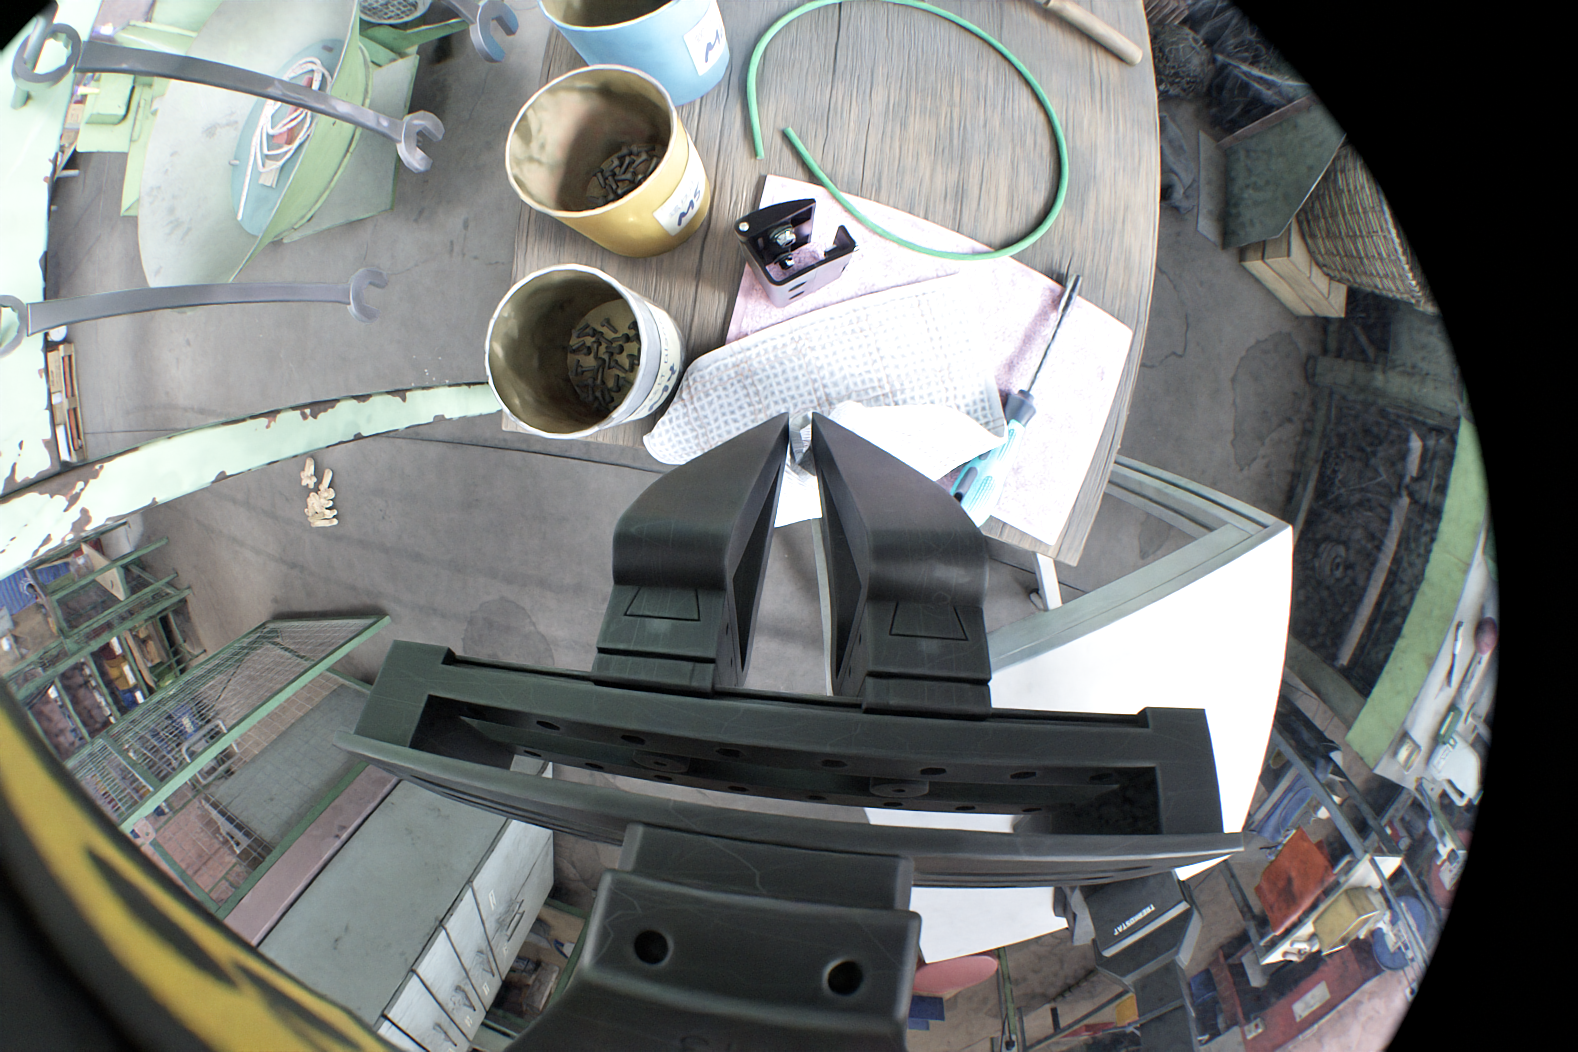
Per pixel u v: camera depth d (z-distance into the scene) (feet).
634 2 0.494
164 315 4.406
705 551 0.241
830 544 0.352
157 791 2.558
